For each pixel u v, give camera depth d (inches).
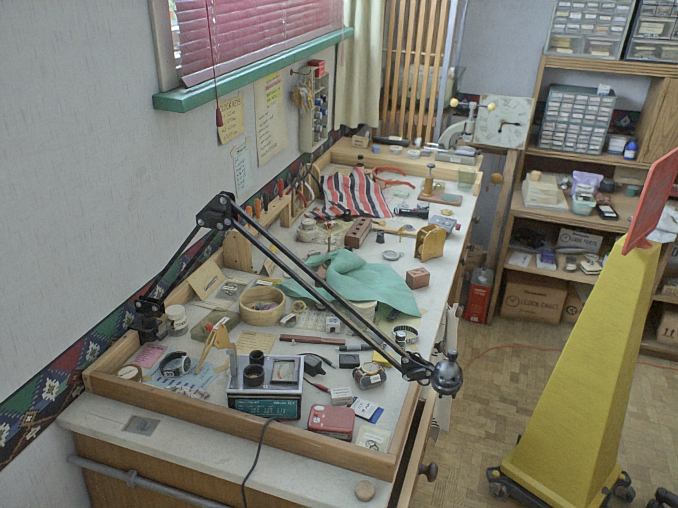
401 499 38.35
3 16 32.40
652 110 99.84
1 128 33.56
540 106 115.21
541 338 111.81
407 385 46.71
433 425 73.58
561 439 70.74
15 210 35.60
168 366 47.65
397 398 45.35
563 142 107.38
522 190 108.62
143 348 49.64
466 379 100.48
